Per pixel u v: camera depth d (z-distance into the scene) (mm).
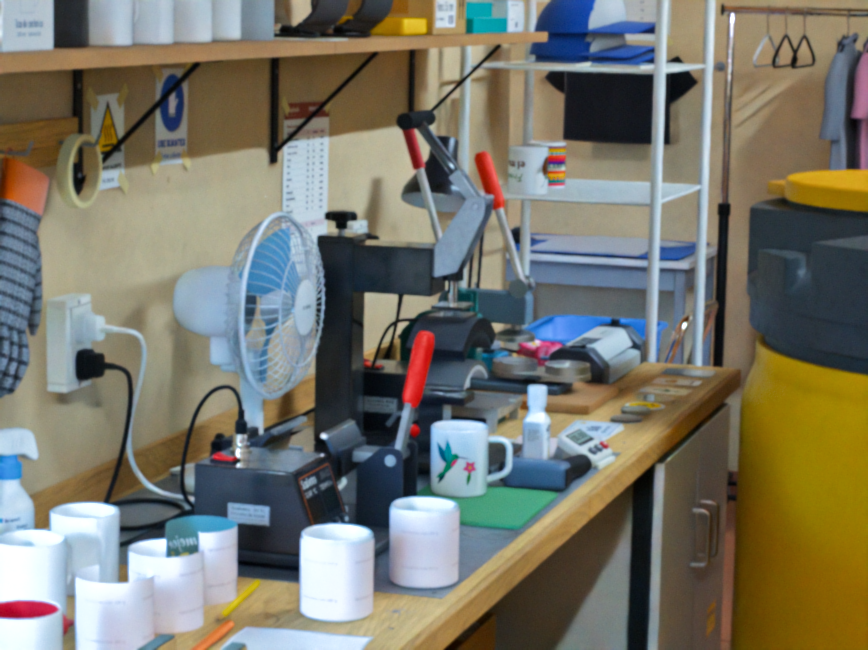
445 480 3155
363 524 2913
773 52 6883
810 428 3650
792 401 3705
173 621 2492
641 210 7078
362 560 2548
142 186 3212
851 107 6502
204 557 2600
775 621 3757
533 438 3367
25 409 2919
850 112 6495
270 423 3697
